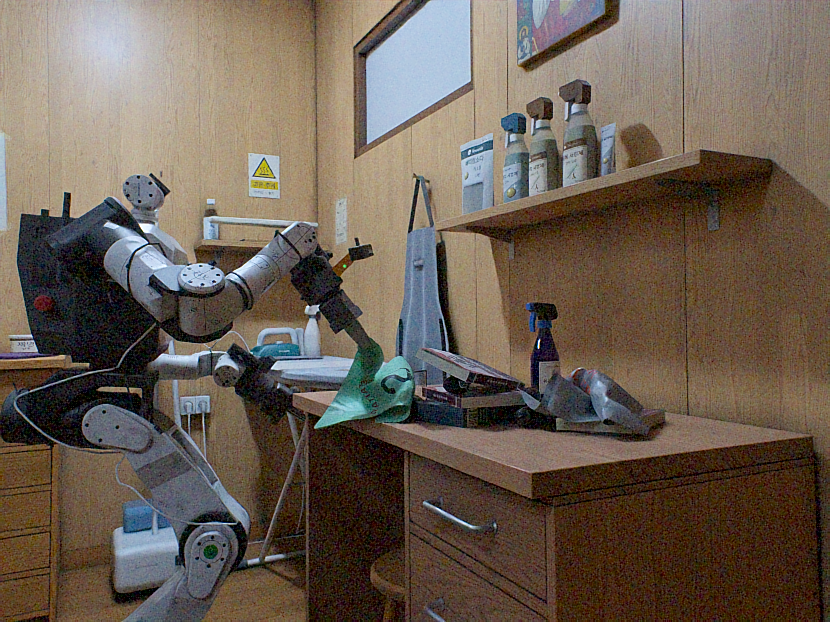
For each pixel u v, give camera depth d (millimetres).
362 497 1823
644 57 1439
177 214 3071
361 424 1339
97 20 2943
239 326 3188
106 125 2947
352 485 1810
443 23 2319
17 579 2221
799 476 1079
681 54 1353
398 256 2528
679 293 1353
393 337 2567
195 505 1466
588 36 1595
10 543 2213
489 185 1800
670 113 1376
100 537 2901
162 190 1571
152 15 3045
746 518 1020
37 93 2832
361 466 1823
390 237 2592
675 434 1107
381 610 1841
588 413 1146
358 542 1815
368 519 1829
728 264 1253
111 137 2955
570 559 865
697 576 969
